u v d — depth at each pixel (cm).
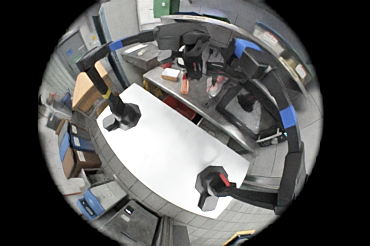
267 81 7.5
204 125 139.1
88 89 41.3
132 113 44.4
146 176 33.7
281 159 19.2
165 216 60.4
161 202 76.6
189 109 134.2
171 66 64.8
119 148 38.5
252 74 8.8
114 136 41.2
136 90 58.3
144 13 40.0
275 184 12.7
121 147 39.0
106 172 84.1
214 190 22.8
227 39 38.5
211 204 23.6
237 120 40.4
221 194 18.6
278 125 20.5
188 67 22.7
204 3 19.2
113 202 39.6
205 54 61.9
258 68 7.2
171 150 41.6
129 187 81.5
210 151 42.5
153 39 11.8
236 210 60.3
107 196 41.2
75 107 34.5
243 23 19.9
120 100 37.3
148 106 52.5
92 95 50.3
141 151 39.7
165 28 10.2
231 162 39.4
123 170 93.6
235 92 30.3
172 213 66.7
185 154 41.2
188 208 25.8
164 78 57.3
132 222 25.5
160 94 156.3
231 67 17.6
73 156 36.6
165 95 163.0
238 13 15.2
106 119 40.1
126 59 75.2
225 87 30.0
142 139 42.8
